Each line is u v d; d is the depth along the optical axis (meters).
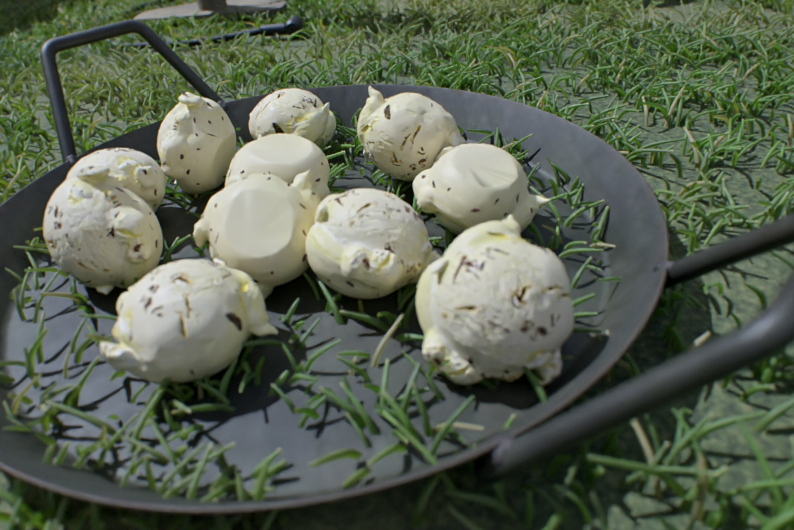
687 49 0.566
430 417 0.246
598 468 0.211
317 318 0.304
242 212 0.306
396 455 0.232
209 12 0.904
